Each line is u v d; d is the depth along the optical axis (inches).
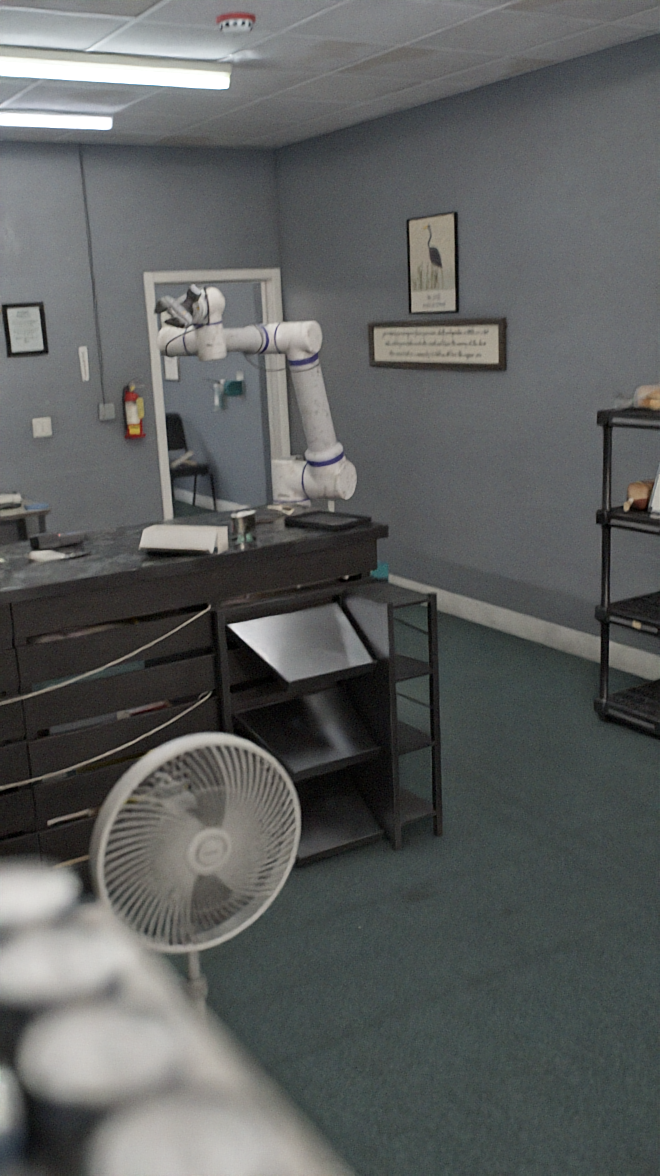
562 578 230.07
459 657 231.96
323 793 154.14
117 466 292.50
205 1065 26.16
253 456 387.59
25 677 133.44
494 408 239.46
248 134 274.63
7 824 135.61
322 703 152.27
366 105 243.03
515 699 206.01
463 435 250.09
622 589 216.00
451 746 185.71
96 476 290.00
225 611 143.31
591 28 182.57
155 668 142.21
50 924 25.12
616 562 216.17
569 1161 95.38
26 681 133.59
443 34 182.14
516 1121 100.32
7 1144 19.25
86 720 151.78
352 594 149.93
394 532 280.27
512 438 236.10
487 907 135.92
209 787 83.73
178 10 159.93
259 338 166.92
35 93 212.81
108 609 137.45
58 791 138.38
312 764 144.73
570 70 205.29
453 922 133.00
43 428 280.21
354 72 208.39
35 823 137.49
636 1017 113.89
